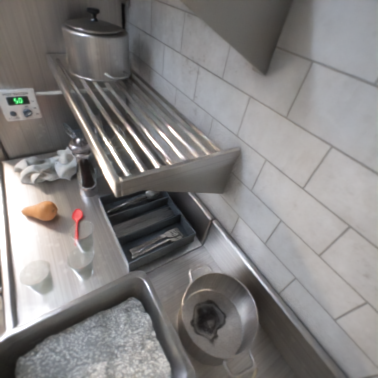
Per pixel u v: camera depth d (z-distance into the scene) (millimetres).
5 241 699
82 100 627
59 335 494
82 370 457
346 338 449
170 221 840
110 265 713
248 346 511
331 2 321
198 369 558
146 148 508
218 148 557
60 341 486
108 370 468
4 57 774
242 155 554
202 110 639
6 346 439
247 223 609
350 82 328
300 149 422
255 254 616
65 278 664
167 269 733
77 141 752
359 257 385
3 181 891
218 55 530
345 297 427
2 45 752
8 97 832
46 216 759
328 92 355
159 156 927
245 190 580
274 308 577
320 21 338
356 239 381
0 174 894
